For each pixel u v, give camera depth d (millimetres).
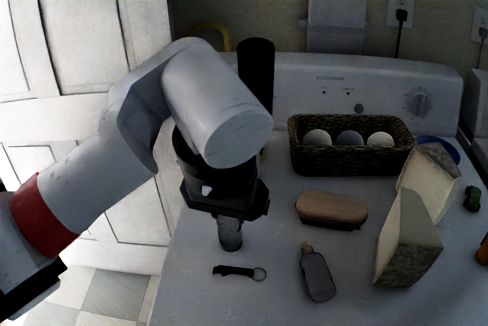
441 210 525
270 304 467
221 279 505
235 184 356
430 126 785
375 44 895
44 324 1290
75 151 275
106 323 1334
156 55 292
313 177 687
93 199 271
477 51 844
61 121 1009
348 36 822
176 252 548
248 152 285
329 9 782
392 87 759
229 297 479
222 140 253
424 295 453
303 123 734
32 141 1083
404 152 623
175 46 290
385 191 644
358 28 802
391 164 655
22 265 245
